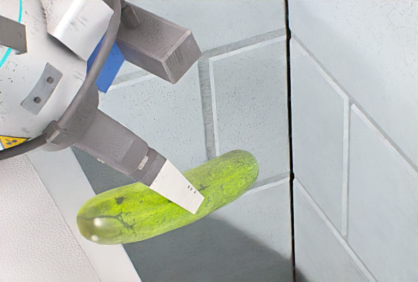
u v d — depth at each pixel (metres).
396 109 1.117
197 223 1.456
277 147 1.436
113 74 0.749
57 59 0.659
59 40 0.664
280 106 1.398
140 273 1.467
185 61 0.721
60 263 1.069
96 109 0.727
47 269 1.064
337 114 1.266
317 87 1.298
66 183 1.171
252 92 1.366
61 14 0.652
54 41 0.658
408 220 1.169
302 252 1.528
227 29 1.296
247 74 1.347
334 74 1.240
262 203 1.484
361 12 1.127
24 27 0.630
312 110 1.335
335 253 1.407
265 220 1.505
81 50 0.667
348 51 1.186
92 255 1.082
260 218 1.499
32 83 0.646
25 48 0.627
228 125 1.381
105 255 1.080
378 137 1.179
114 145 0.734
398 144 1.137
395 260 1.233
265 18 1.309
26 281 1.053
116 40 0.731
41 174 1.185
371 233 1.275
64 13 0.652
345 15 1.166
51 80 0.655
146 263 1.461
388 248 1.241
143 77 1.291
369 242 1.288
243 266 1.540
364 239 1.300
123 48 0.734
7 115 0.650
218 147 1.396
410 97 1.080
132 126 1.322
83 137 0.730
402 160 1.145
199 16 1.270
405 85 1.083
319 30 1.243
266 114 1.396
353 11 1.144
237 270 1.539
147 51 0.713
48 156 1.209
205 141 1.384
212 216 1.460
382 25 1.091
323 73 1.275
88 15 0.660
